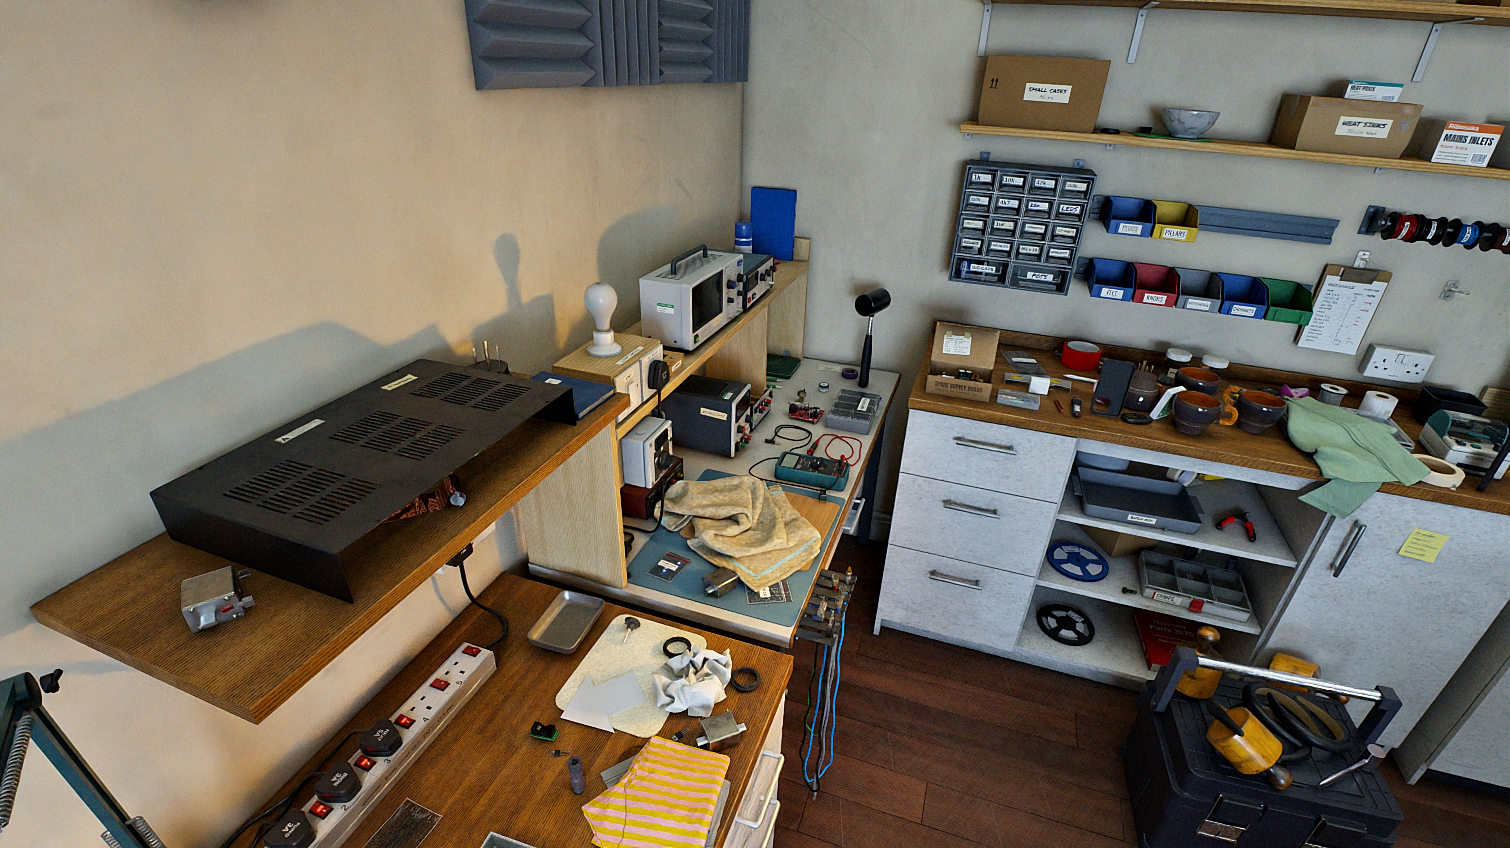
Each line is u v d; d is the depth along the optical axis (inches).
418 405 35.86
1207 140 65.54
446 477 33.10
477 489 33.58
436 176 41.03
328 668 40.14
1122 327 82.07
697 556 57.67
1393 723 70.23
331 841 34.66
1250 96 67.81
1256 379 78.96
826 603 51.66
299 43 31.42
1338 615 67.12
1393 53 62.42
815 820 67.38
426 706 41.56
